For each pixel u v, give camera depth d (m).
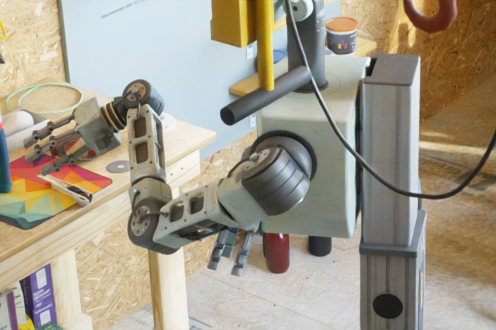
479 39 5.460
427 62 5.206
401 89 2.628
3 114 3.526
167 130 3.318
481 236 4.575
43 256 3.085
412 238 2.807
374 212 2.761
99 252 4.074
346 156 2.628
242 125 4.406
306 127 2.617
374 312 2.850
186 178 3.398
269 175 2.536
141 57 3.957
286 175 2.546
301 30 2.667
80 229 3.154
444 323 4.158
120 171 3.235
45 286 3.692
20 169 3.264
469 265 4.427
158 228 2.752
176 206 2.769
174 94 4.112
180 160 3.362
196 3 4.077
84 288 4.066
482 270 4.399
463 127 5.254
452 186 4.869
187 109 4.176
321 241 4.469
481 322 4.155
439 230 4.618
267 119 2.627
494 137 1.882
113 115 2.972
